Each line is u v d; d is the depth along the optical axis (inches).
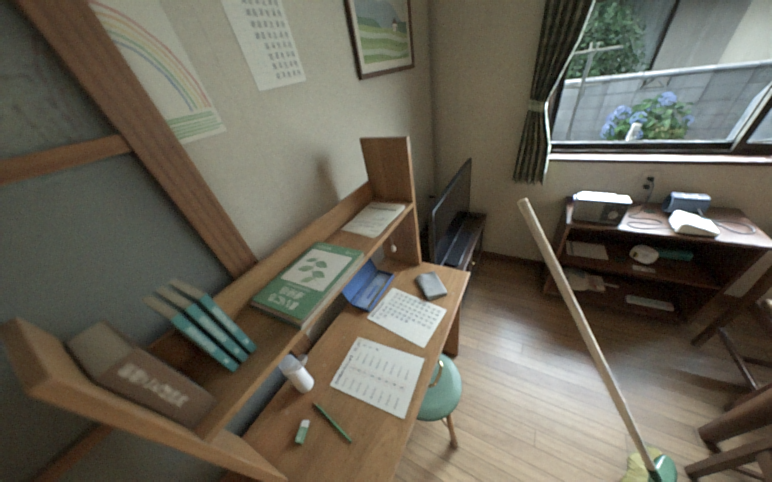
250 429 27.46
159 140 17.79
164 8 18.00
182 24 19.01
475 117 60.98
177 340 19.23
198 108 20.83
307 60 29.19
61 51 13.58
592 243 62.92
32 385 9.26
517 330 62.26
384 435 25.25
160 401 14.02
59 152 14.22
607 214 49.64
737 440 41.10
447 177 74.26
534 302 68.15
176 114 19.65
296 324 21.12
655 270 53.46
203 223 21.27
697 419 43.91
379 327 35.75
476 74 55.61
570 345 57.42
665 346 54.33
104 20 15.71
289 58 27.12
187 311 15.26
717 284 48.67
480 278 78.06
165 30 18.21
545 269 72.02
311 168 32.82
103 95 15.16
